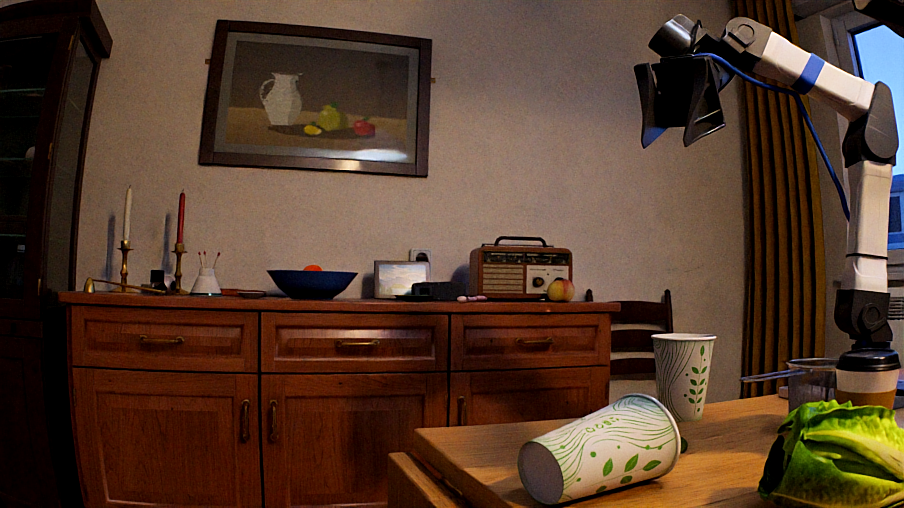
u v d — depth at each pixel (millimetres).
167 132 1960
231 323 1543
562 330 1843
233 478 1513
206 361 1514
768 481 374
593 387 1856
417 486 560
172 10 1982
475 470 524
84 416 1392
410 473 599
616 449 436
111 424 1417
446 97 2287
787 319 2358
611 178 2485
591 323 1869
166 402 1475
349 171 2135
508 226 2325
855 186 783
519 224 2340
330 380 1613
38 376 1415
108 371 1427
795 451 320
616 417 460
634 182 2519
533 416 1788
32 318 1424
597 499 440
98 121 1881
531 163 2375
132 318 1461
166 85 1966
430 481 573
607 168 2482
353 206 2148
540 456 440
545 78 2426
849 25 2234
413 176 2224
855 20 2194
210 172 2000
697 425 686
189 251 1960
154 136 1945
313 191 2108
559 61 2453
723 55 827
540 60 2425
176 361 1489
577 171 2437
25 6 1428
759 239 2531
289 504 1550
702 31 821
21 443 1369
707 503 414
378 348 1662
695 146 2641
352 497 1607
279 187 2071
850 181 803
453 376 1720
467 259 2265
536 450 444
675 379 713
